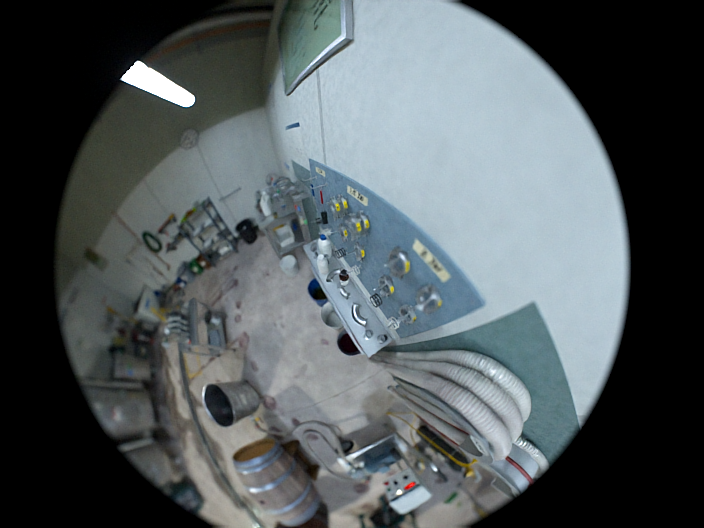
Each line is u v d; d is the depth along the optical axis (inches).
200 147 34.64
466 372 7.10
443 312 12.34
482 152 3.53
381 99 6.12
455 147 4.89
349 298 36.95
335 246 38.99
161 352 39.66
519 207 3.05
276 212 62.69
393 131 8.00
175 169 31.08
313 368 56.01
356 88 6.53
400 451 17.92
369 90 5.97
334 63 4.61
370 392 48.29
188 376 38.64
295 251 95.07
